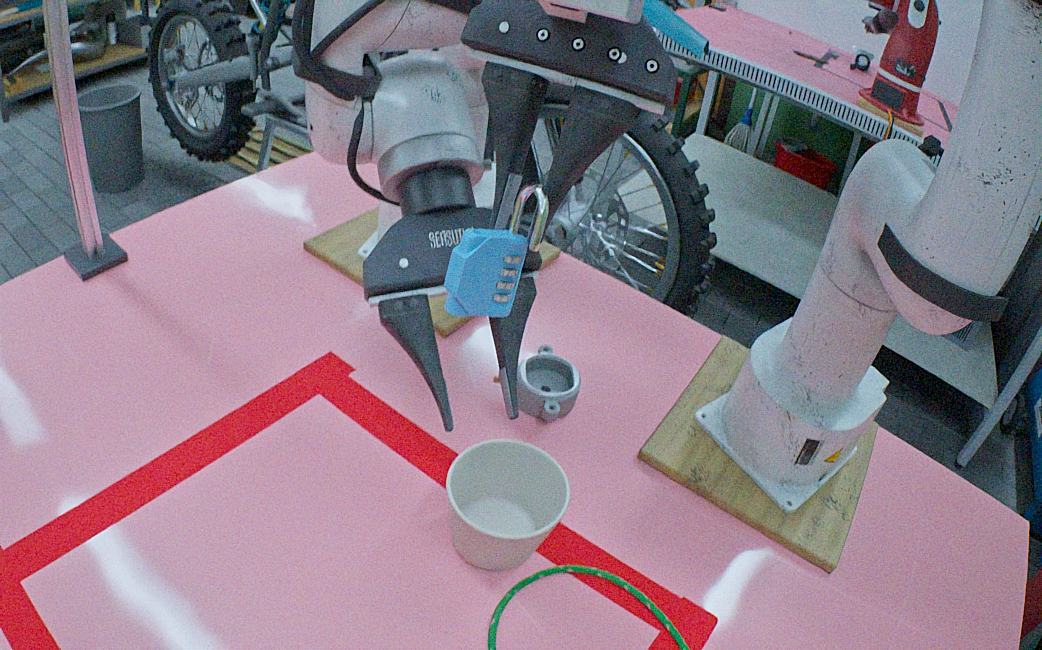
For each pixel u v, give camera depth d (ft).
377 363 1.868
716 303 6.410
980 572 1.165
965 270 0.780
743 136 9.438
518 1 1.107
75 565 1.229
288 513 1.431
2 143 8.787
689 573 1.318
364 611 1.239
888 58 3.911
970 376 4.396
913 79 3.789
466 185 1.510
